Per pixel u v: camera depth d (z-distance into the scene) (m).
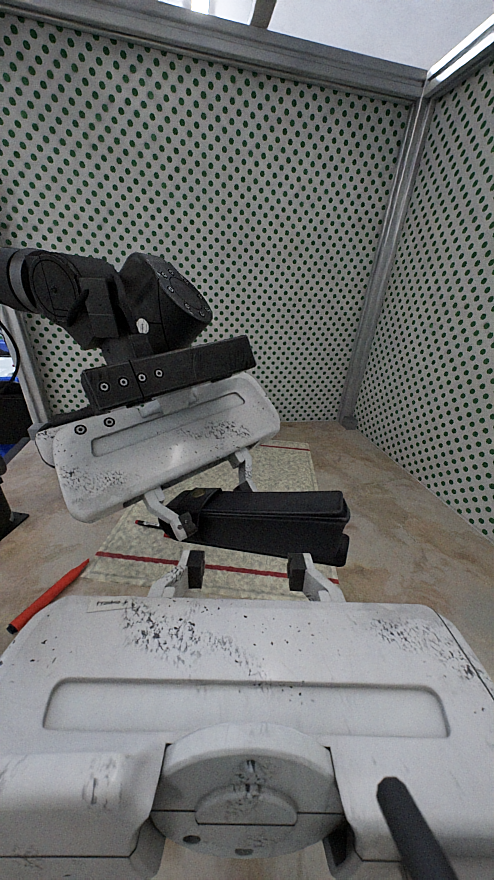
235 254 0.754
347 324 0.902
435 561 0.523
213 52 0.563
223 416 0.271
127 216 0.676
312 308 0.858
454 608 0.446
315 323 0.881
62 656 0.117
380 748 0.094
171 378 0.196
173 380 0.197
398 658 0.121
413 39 1.513
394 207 0.740
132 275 0.228
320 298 0.849
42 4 0.496
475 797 0.085
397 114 0.684
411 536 0.574
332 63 0.601
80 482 0.207
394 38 1.514
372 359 0.908
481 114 0.562
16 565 0.464
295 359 0.924
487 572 0.509
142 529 0.541
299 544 0.218
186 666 0.115
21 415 1.168
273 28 1.503
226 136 0.644
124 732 0.095
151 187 0.660
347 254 0.806
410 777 0.087
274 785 0.087
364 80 0.616
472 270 0.588
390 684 0.112
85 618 0.132
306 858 0.243
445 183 0.641
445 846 0.081
